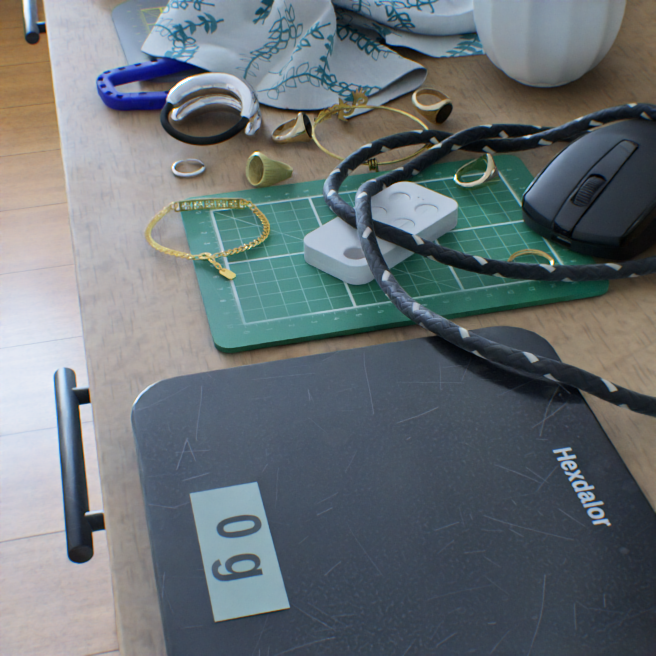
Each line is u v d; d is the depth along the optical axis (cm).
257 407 49.1
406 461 46.3
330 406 49.0
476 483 45.3
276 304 57.5
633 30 81.4
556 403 48.7
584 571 41.8
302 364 51.2
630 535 43.0
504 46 72.6
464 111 73.1
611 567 41.9
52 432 190.8
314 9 76.3
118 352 55.5
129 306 58.3
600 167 60.9
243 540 43.3
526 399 49.0
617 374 53.3
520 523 43.6
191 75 77.4
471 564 42.2
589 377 49.0
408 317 53.8
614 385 49.1
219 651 39.6
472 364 50.8
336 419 48.4
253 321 56.5
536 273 57.6
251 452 47.0
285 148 70.2
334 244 59.4
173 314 57.7
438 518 43.9
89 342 56.2
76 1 88.3
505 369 50.5
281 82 74.8
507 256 60.2
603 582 41.4
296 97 73.8
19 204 245.6
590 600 40.8
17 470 184.2
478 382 49.9
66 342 209.0
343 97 74.3
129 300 58.7
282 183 67.1
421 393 49.5
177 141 71.2
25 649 157.8
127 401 52.8
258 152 66.3
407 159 68.7
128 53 80.2
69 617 161.7
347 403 49.1
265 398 49.5
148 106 74.2
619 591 41.1
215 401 49.4
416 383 50.0
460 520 43.8
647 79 75.7
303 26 78.0
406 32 80.5
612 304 57.3
